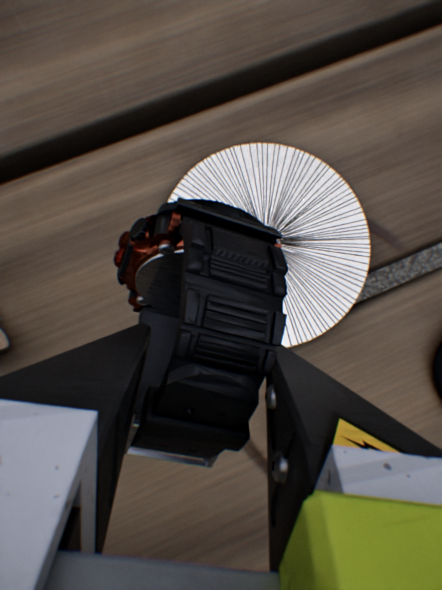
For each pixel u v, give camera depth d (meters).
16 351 0.202
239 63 0.232
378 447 0.078
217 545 0.193
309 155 0.220
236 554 0.192
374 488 0.059
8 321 0.204
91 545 0.073
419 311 0.214
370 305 0.214
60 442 0.056
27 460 0.053
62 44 0.228
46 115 0.222
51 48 0.228
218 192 0.215
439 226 0.222
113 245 0.212
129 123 0.236
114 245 0.212
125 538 0.191
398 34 0.262
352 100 0.231
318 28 0.237
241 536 0.194
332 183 0.219
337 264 0.212
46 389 0.081
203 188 0.215
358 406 0.094
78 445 0.056
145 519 0.193
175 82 0.228
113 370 0.093
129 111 0.227
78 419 0.060
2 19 0.229
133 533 0.192
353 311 0.214
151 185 0.218
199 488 0.196
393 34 0.260
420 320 0.213
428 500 0.058
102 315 0.207
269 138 0.225
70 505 0.053
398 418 0.205
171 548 0.191
